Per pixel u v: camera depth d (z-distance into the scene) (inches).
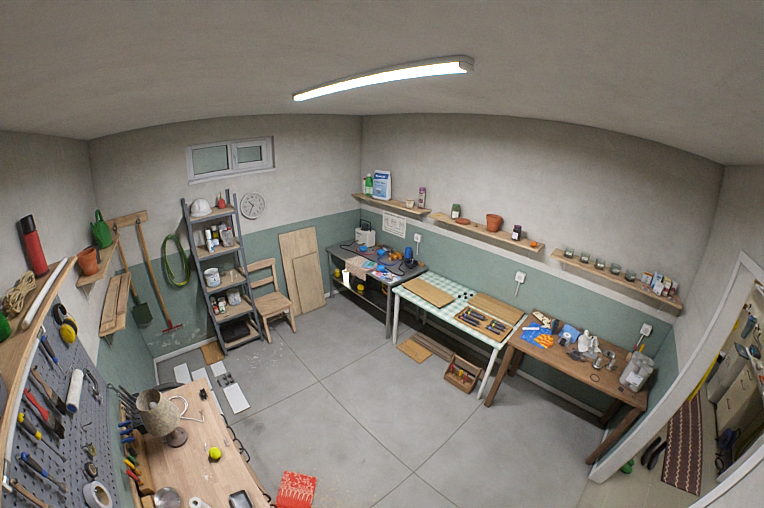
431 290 111.42
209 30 16.82
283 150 115.72
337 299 160.42
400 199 133.74
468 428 84.05
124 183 73.13
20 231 19.09
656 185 53.22
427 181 118.73
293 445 76.38
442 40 23.70
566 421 80.15
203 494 32.51
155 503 26.08
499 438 78.72
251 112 90.76
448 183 111.00
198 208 89.92
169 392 52.79
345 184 145.62
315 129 122.55
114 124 48.11
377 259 137.65
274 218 124.17
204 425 47.07
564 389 90.22
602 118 46.62
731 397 44.58
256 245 121.99
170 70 24.50
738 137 14.65
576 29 13.94
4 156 13.13
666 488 38.46
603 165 64.76
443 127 104.54
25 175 20.32
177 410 41.21
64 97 16.55
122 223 76.11
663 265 56.05
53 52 7.28
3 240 14.17
